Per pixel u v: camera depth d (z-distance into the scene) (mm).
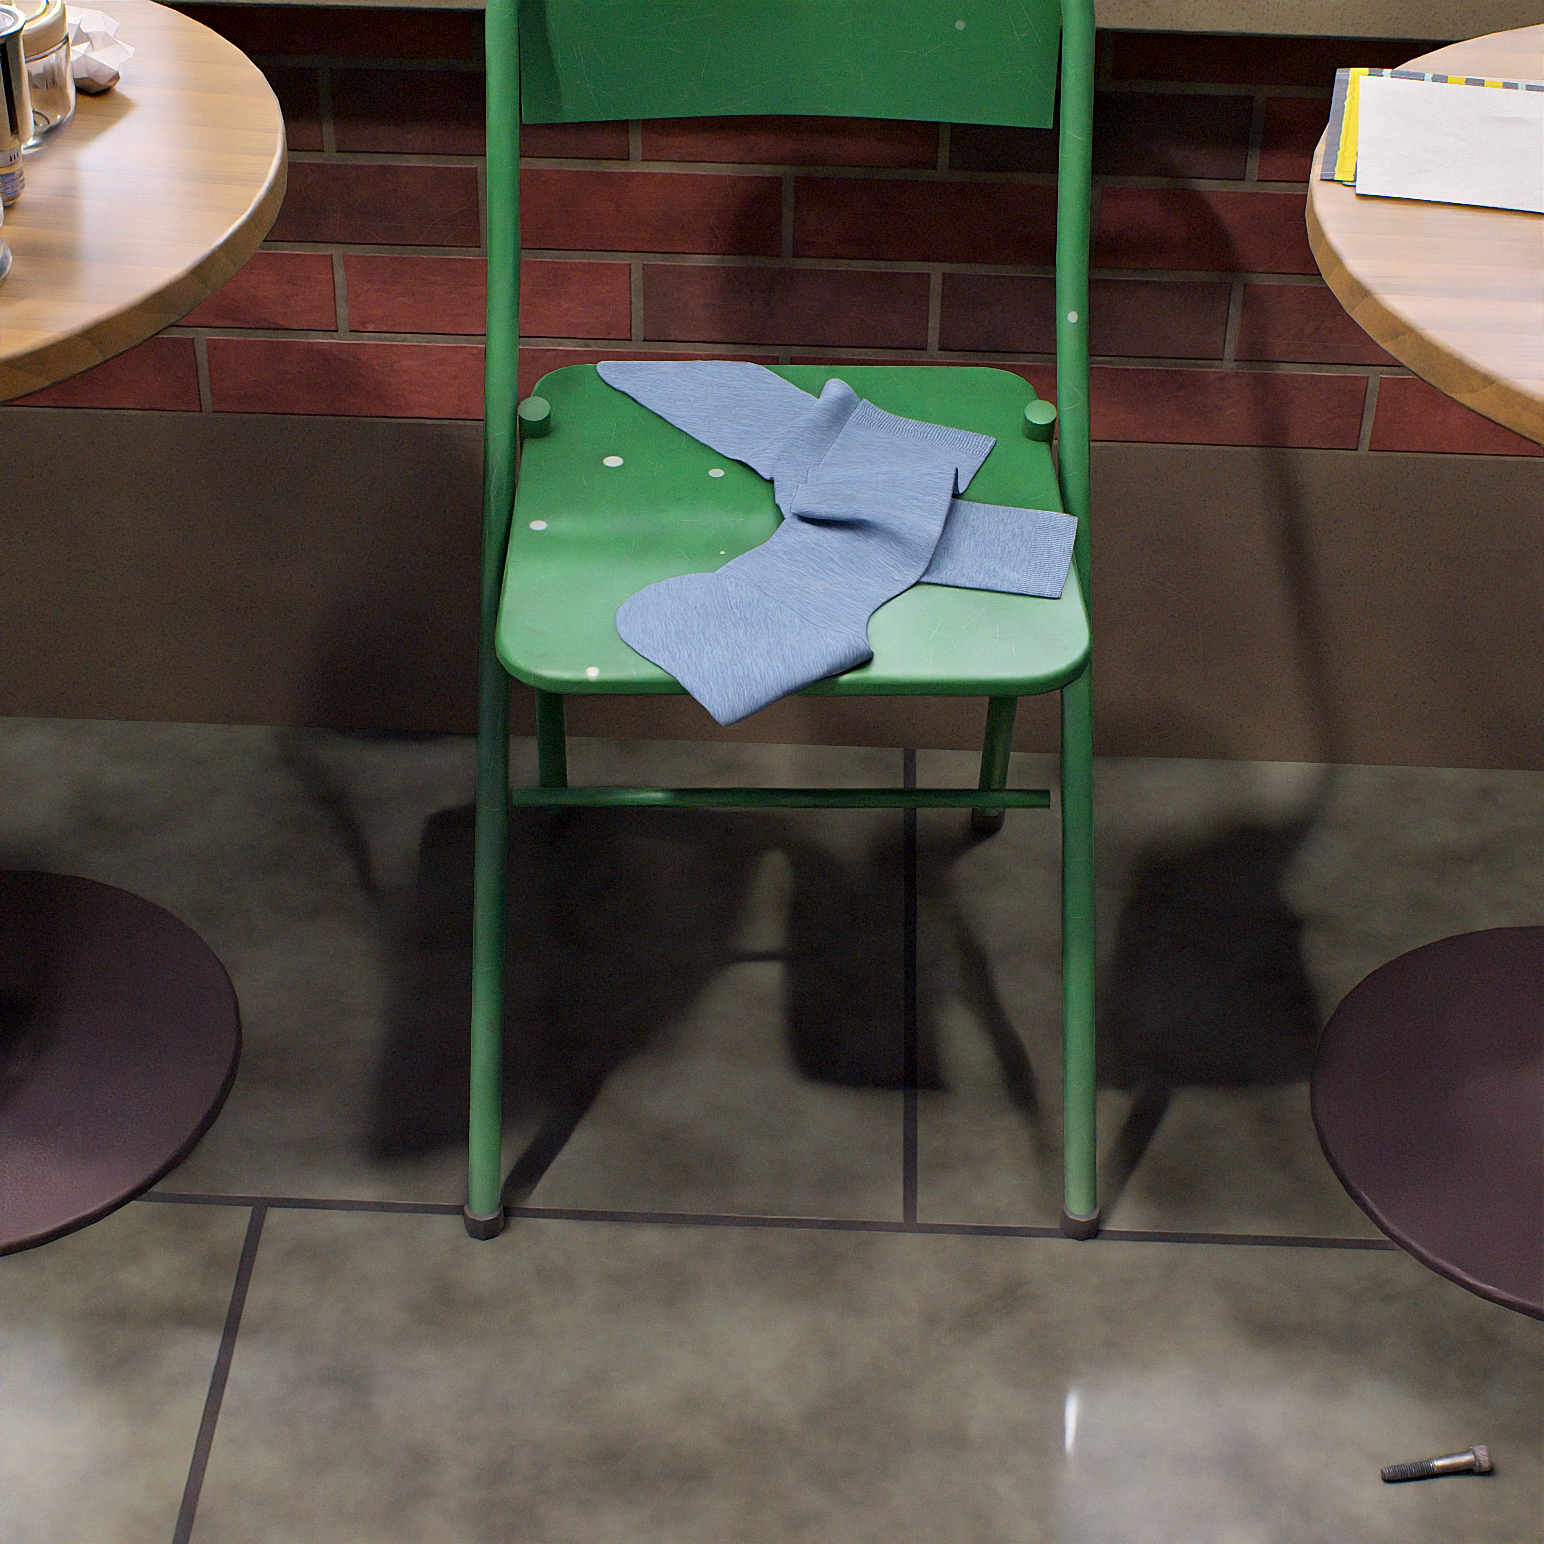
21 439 2308
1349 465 2276
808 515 1860
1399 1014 2179
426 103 2122
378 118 2131
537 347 2241
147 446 2308
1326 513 2304
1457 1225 2009
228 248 1633
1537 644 2371
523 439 1978
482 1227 1995
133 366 2264
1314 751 2444
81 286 1580
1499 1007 2178
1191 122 2109
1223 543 2324
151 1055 2120
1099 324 2211
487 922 1980
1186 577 2345
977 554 1861
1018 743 2451
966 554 1862
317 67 2109
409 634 2408
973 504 1909
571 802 2068
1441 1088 2108
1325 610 2359
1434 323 1571
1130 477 2291
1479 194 1687
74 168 1695
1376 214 1673
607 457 1953
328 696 2449
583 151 2141
